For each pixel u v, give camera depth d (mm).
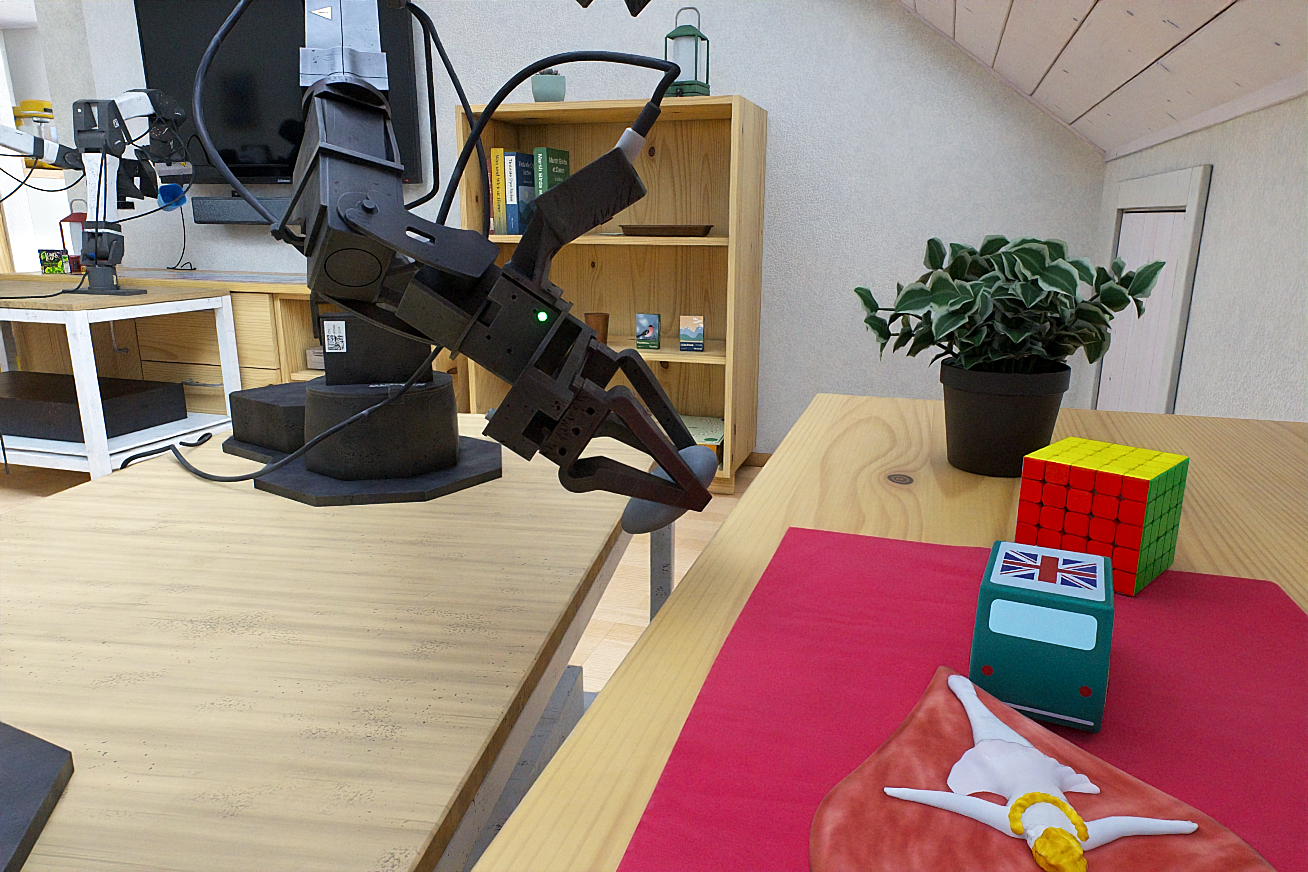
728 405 2207
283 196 2861
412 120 2577
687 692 356
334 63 487
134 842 326
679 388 2577
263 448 832
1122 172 1929
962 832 194
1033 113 2156
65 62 2998
